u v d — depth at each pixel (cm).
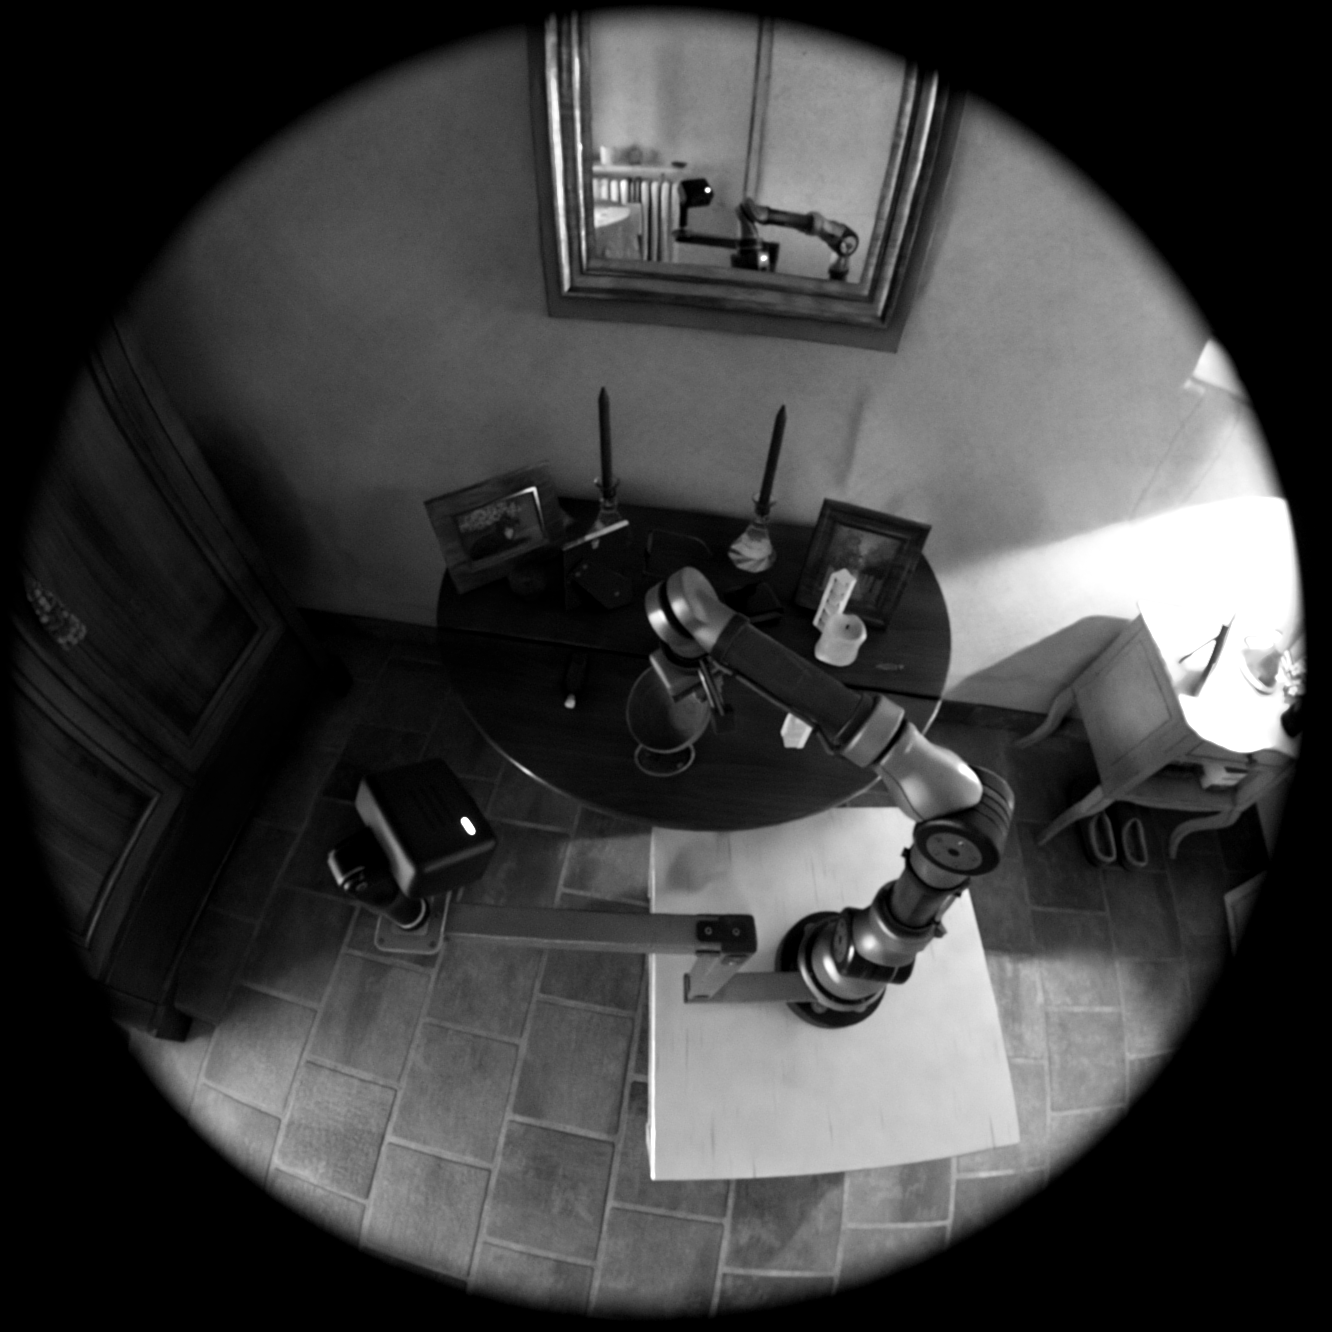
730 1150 72.3
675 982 85.8
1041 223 75.4
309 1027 124.3
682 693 62.6
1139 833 152.1
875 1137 72.9
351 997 129.2
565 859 152.2
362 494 144.1
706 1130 73.8
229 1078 115.0
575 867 150.8
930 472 114.5
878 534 98.4
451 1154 110.9
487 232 91.1
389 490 141.7
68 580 86.5
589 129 74.3
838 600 101.6
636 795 87.1
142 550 102.4
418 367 113.6
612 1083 121.1
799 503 126.2
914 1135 72.8
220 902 140.3
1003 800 45.6
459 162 82.4
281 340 111.5
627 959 137.5
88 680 92.5
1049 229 75.7
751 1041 80.9
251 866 146.8
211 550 119.8
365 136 79.1
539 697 97.3
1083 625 139.3
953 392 100.5
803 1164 71.1
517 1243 100.7
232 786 135.2
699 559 118.7
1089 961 136.0
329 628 194.6
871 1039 80.9
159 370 119.5
